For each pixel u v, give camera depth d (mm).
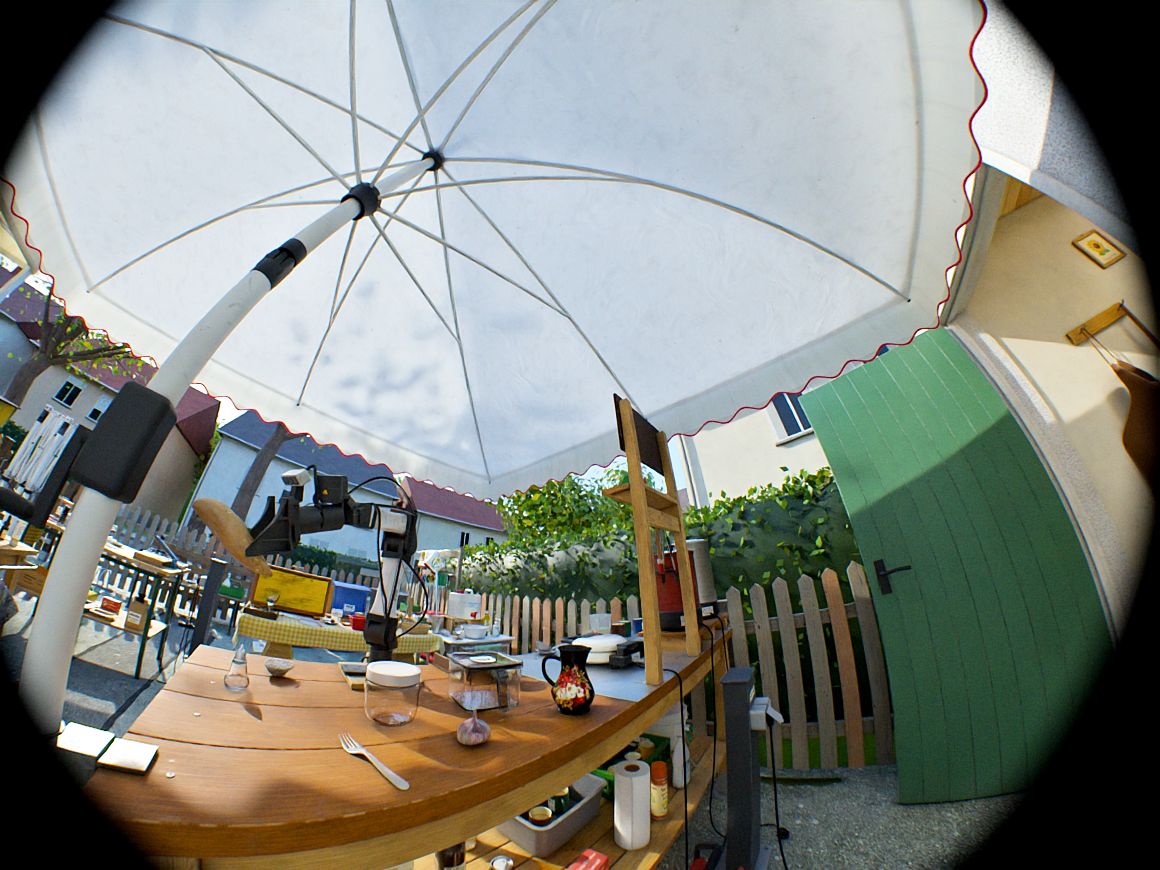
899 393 889
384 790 169
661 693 566
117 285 548
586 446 1729
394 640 585
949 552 548
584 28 421
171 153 367
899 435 852
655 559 1159
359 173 526
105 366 1865
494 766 260
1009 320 511
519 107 684
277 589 1289
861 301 822
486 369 1570
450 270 1252
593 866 269
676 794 552
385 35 438
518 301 1272
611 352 1321
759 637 1122
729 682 678
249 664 349
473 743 307
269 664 351
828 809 363
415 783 196
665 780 532
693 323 1108
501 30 356
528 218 1028
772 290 922
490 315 1352
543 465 1934
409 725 339
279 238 870
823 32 229
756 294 953
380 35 433
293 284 1006
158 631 772
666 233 931
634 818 406
